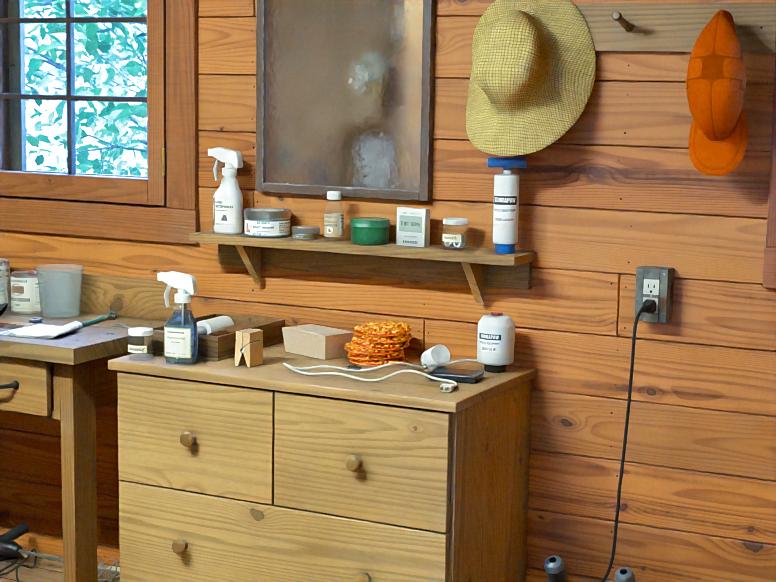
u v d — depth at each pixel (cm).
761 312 317.8
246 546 332.3
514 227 332.8
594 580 342.3
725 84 297.7
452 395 310.5
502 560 335.9
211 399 331.8
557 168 334.6
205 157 376.3
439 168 347.7
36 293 393.8
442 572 310.9
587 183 331.9
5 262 400.3
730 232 318.8
